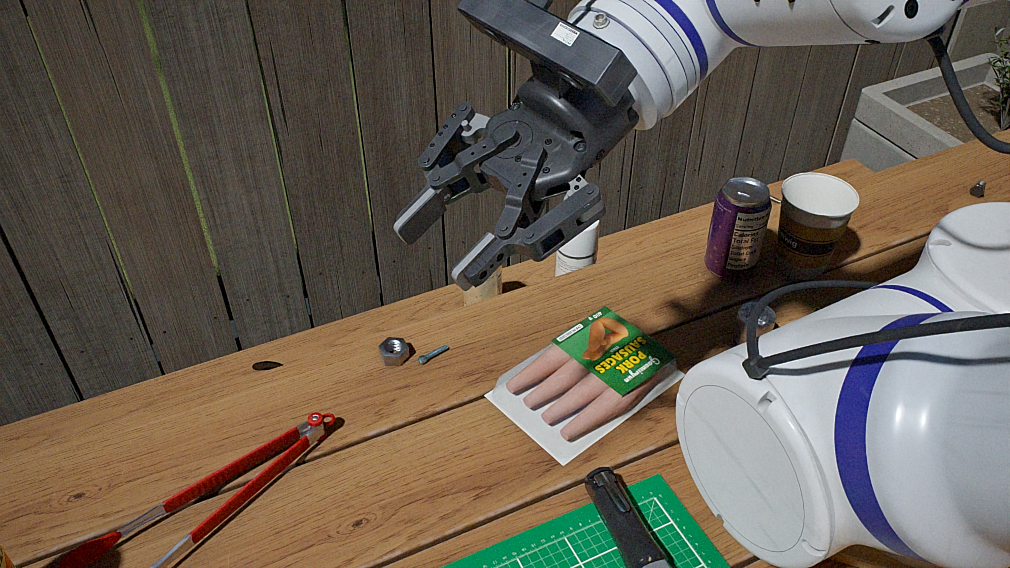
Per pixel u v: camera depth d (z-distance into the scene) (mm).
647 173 1936
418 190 1680
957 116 1990
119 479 871
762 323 1001
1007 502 448
